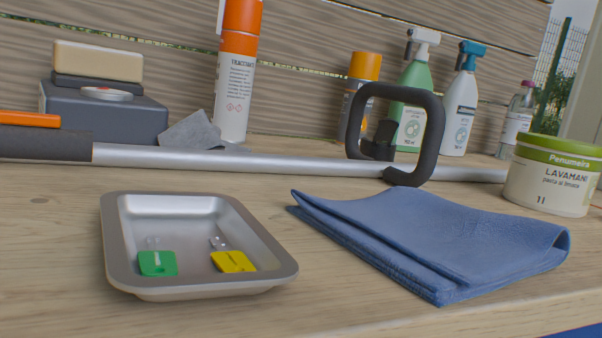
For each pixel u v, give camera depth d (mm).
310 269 312
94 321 213
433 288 288
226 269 275
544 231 387
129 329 212
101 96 559
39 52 697
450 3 1054
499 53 1178
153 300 233
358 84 887
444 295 290
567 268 408
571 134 4782
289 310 254
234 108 723
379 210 452
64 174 427
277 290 275
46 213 329
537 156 624
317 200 410
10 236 284
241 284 237
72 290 236
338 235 368
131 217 339
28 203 342
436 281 297
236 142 742
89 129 552
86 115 546
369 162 646
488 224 411
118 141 575
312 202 407
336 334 241
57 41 605
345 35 945
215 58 829
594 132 4578
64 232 303
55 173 426
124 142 579
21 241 280
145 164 489
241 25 691
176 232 329
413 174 589
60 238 293
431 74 1089
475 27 1112
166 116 599
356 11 941
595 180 618
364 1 944
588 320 379
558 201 615
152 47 773
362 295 287
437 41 966
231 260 289
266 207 434
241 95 723
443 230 413
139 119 581
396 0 980
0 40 669
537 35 1228
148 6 751
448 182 730
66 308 220
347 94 904
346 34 946
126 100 580
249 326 232
